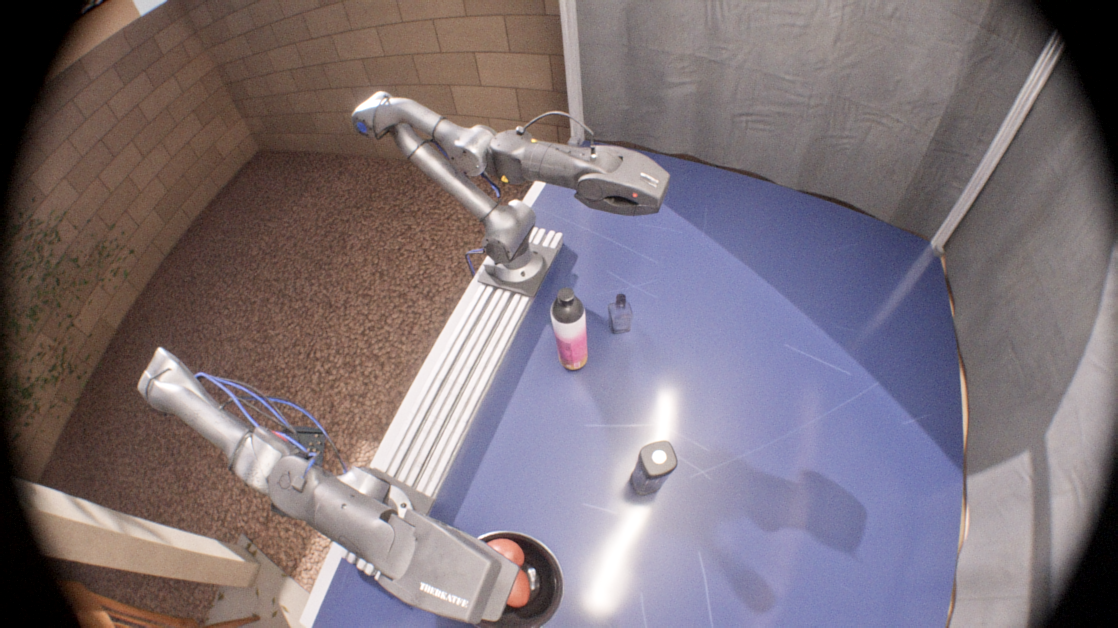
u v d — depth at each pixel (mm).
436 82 2023
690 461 697
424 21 1694
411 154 711
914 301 822
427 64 1931
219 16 1858
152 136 2062
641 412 754
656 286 899
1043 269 450
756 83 865
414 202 2425
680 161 1125
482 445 742
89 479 1479
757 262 916
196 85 2265
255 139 3092
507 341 824
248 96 2582
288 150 3061
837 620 497
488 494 693
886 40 602
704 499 658
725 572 584
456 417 742
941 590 468
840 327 807
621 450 720
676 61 901
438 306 1991
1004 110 523
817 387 742
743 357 794
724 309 856
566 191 1081
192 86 2232
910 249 910
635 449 718
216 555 1077
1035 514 351
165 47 1819
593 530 648
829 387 738
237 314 2097
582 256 958
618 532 643
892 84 678
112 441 1641
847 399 719
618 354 821
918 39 551
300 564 1344
